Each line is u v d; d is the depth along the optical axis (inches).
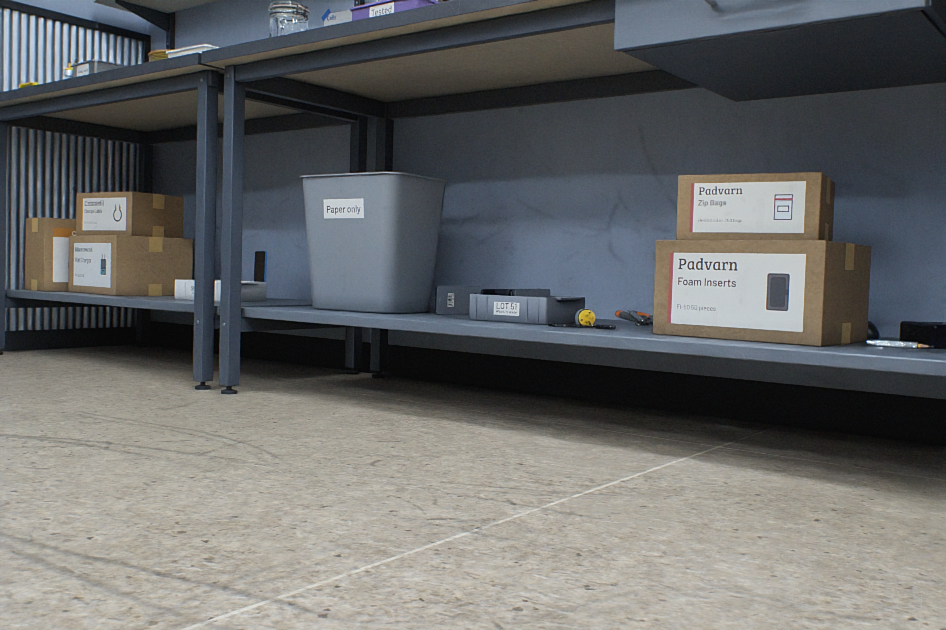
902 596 39.64
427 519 49.60
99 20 141.79
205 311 97.37
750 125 87.26
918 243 78.41
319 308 96.73
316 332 124.66
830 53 64.58
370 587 38.77
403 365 114.80
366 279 92.54
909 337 68.00
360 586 38.85
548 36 78.69
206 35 138.59
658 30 63.50
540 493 56.23
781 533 48.95
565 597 38.27
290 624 34.51
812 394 83.93
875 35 59.54
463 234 108.80
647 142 93.90
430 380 111.77
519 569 41.71
